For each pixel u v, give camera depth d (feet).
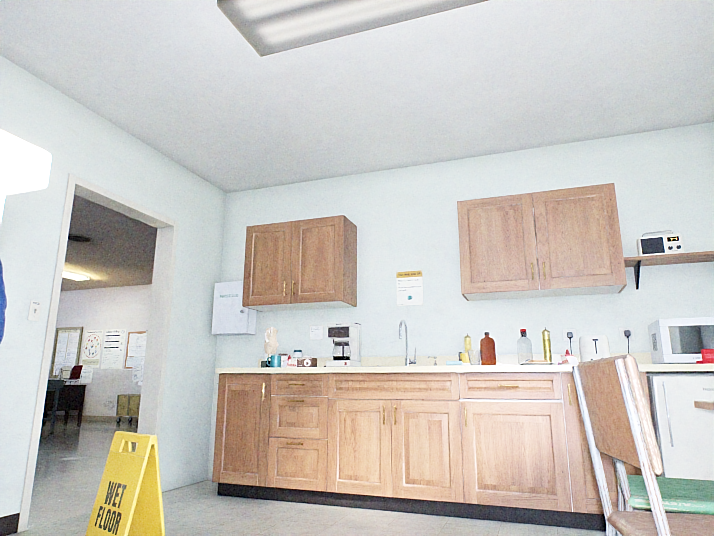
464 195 13.240
